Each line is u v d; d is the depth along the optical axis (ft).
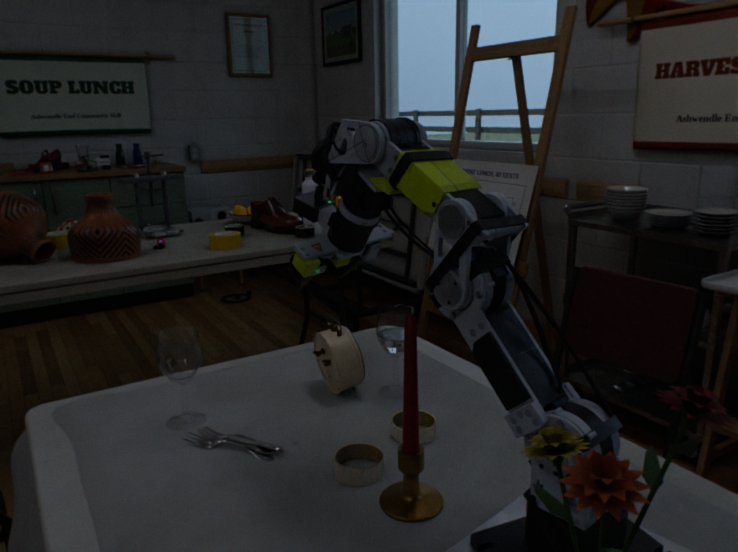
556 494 2.008
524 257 8.028
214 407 3.396
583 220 7.769
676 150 8.127
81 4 13.179
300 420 3.237
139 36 13.892
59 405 3.476
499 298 2.193
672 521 2.367
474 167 8.869
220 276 15.767
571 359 10.115
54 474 2.806
